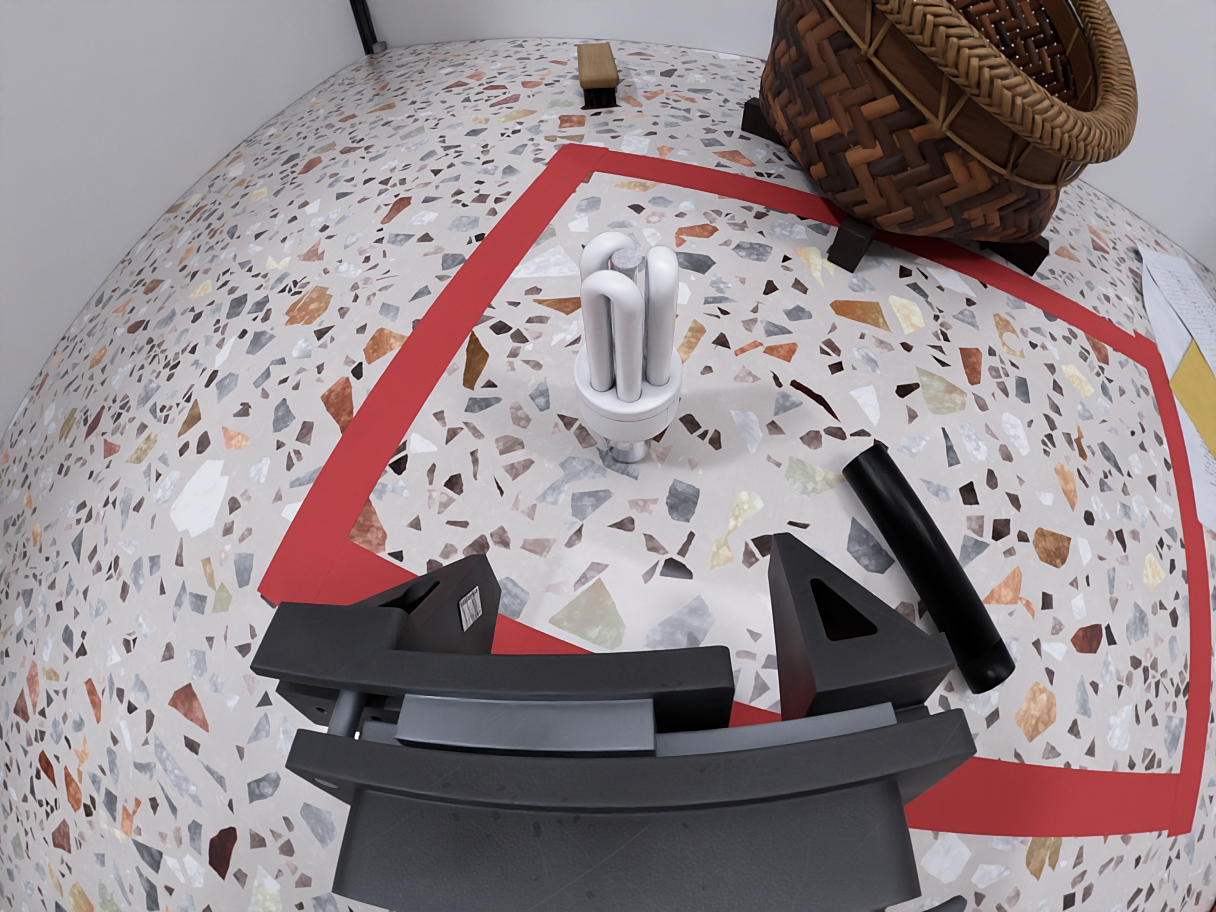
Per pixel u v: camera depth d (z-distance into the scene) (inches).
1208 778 4.52
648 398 7.30
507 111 17.36
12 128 6.97
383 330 11.67
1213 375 10.48
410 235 13.49
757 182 14.18
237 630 8.15
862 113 9.24
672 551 8.85
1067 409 9.97
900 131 8.93
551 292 11.96
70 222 12.10
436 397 10.61
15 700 6.39
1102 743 6.06
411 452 9.98
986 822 5.88
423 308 11.94
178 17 11.92
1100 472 9.06
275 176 16.81
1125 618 7.26
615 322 5.90
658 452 9.80
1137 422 9.69
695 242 12.73
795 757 2.15
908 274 12.18
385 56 24.00
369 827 2.11
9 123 6.70
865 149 9.80
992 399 10.16
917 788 2.33
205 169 18.47
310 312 12.22
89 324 13.67
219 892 5.33
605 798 2.13
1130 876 4.13
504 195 14.17
